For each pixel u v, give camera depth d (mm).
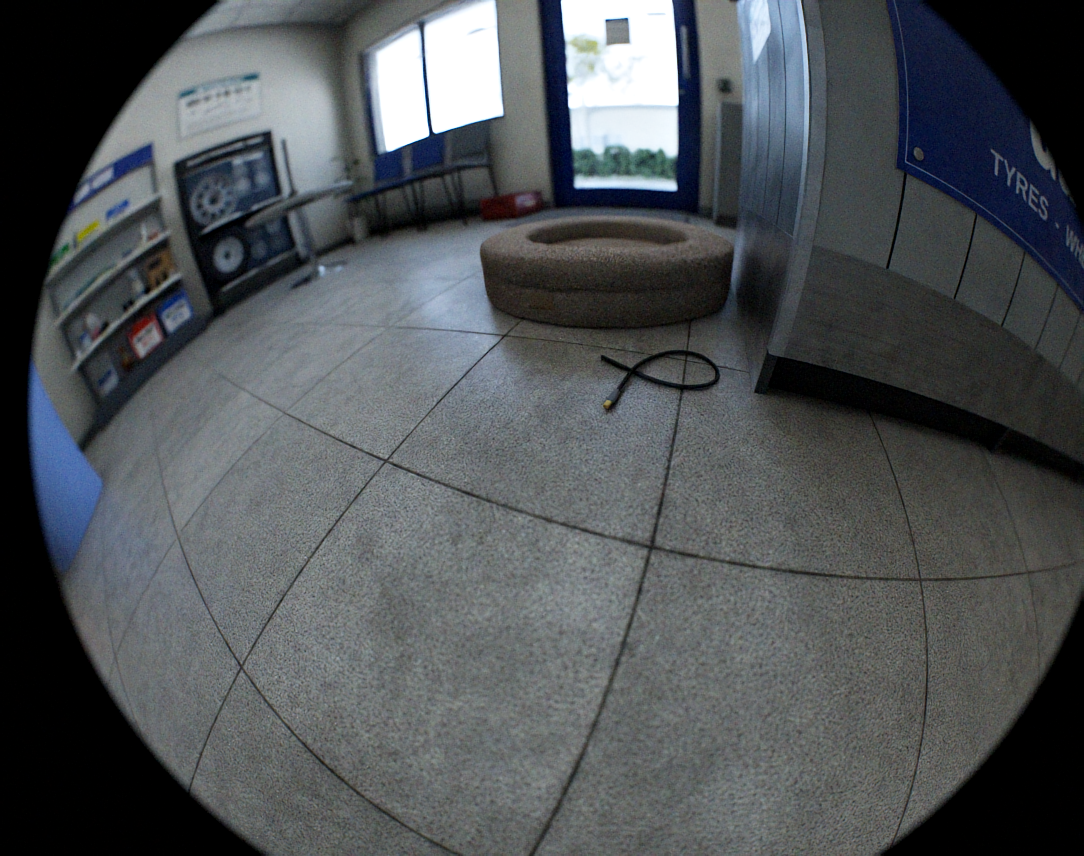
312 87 1414
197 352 965
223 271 1451
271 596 222
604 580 262
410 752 137
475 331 636
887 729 90
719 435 386
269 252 1936
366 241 2454
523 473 360
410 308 786
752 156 499
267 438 421
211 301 1502
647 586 254
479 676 197
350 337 692
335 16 895
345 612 227
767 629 206
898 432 354
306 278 1469
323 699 155
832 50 109
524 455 380
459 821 93
